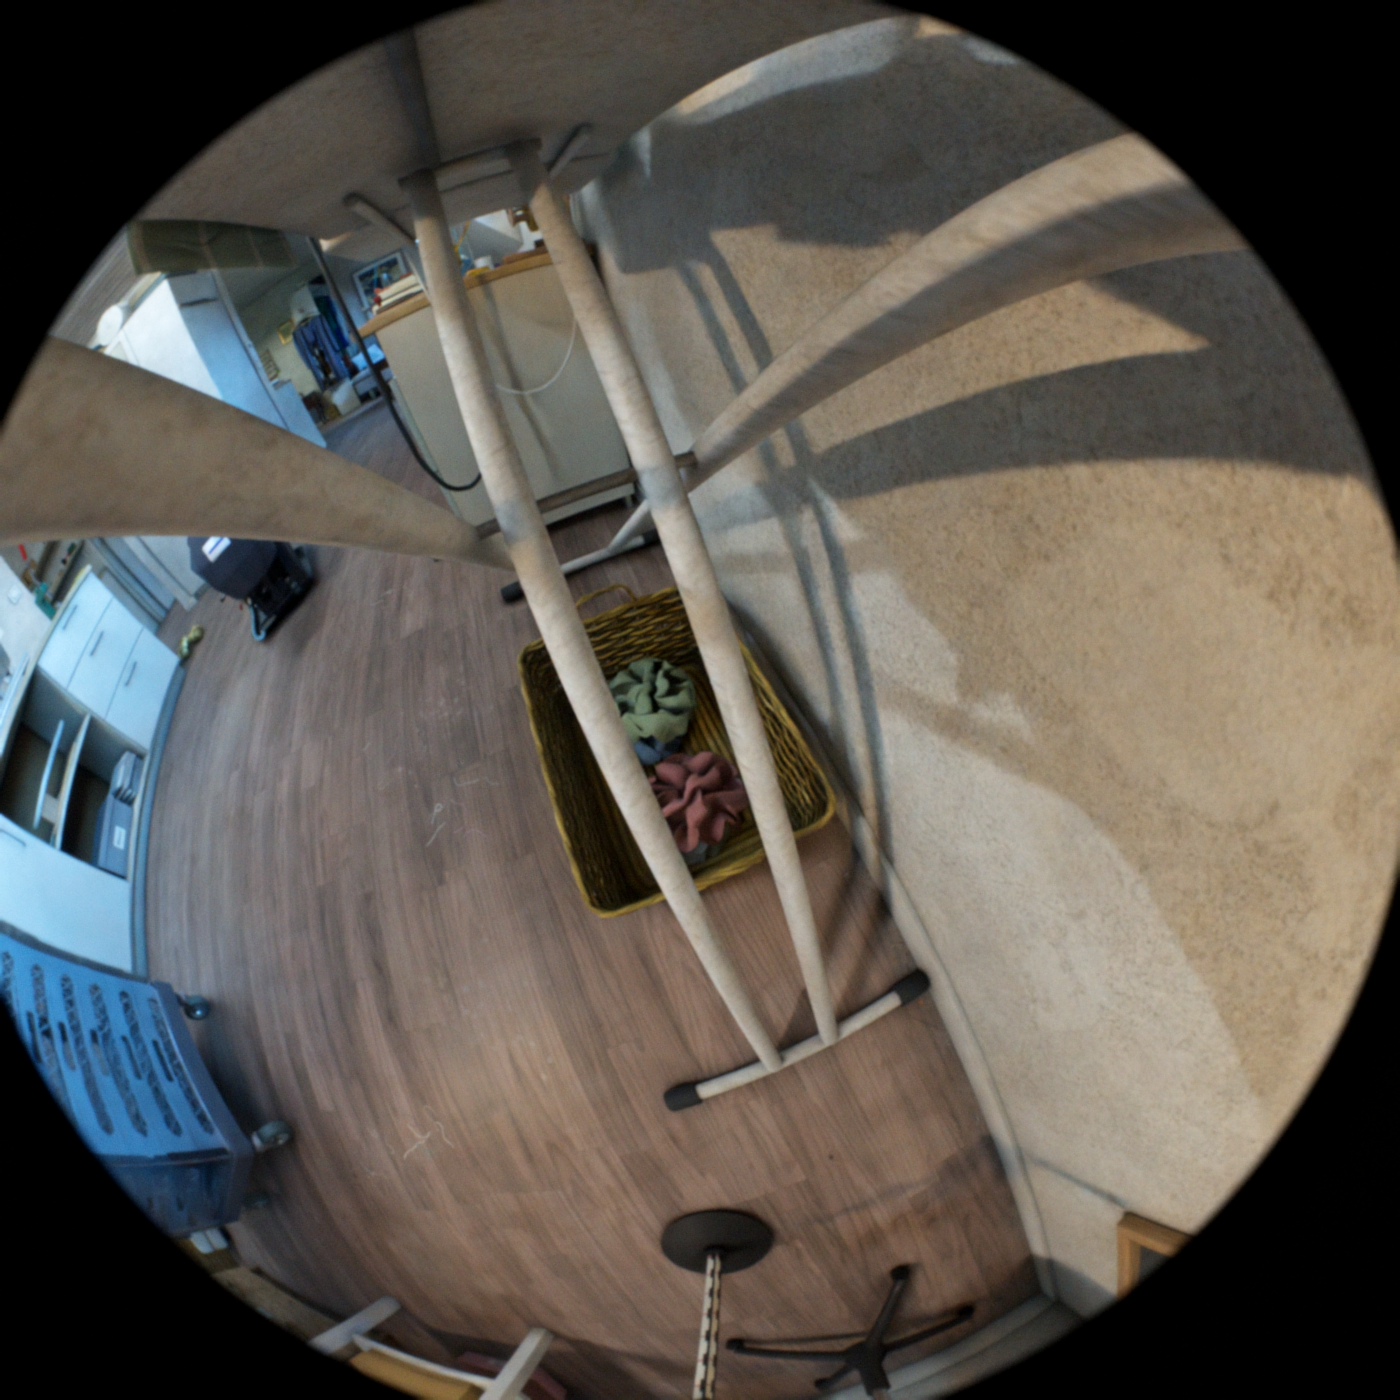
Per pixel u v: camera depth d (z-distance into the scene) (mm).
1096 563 146
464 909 629
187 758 892
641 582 960
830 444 327
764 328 304
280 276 1450
